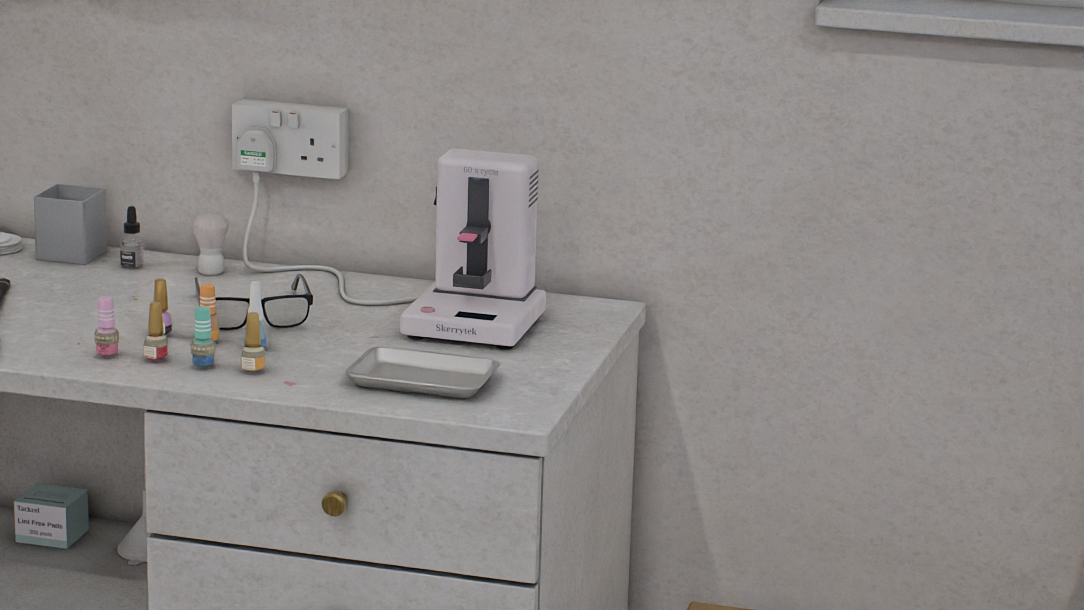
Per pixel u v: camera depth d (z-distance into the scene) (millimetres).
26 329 3036
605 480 3111
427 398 2842
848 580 3267
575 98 3172
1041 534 3182
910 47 3045
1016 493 3174
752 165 3138
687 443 3269
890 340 3158
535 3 3149
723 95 3122
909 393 3172
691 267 3198
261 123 3251
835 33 3064
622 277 3225
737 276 3186
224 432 2849
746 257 3175
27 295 3163
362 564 2858
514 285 3078
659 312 3226
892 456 3202
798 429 3224
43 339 3002
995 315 3115
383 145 3257
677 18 3108
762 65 3098
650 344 3242
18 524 3394
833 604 3282
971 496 3191
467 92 3206
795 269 3163
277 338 3029
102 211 3326
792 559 3278
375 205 3284
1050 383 3122
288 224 3323
